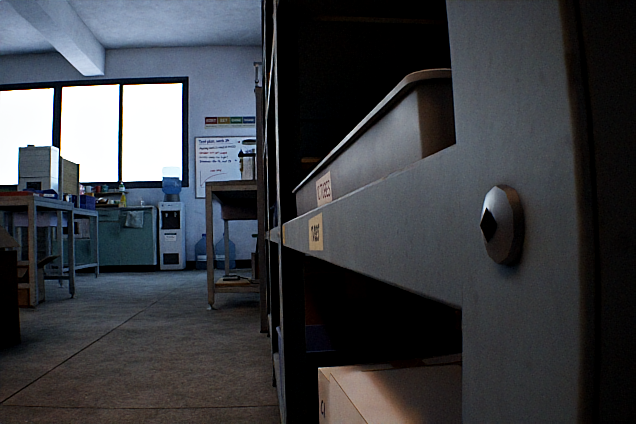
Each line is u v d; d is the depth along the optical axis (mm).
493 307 75
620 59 55
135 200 7507
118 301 3707
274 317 1595
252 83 7747
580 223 53
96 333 2430
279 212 801
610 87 54
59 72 7500
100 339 2284
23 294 3304
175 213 7233
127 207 6928
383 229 156
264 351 2044
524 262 66
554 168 58
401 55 1046
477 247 81
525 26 63
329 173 440
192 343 2213
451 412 359
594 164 54
